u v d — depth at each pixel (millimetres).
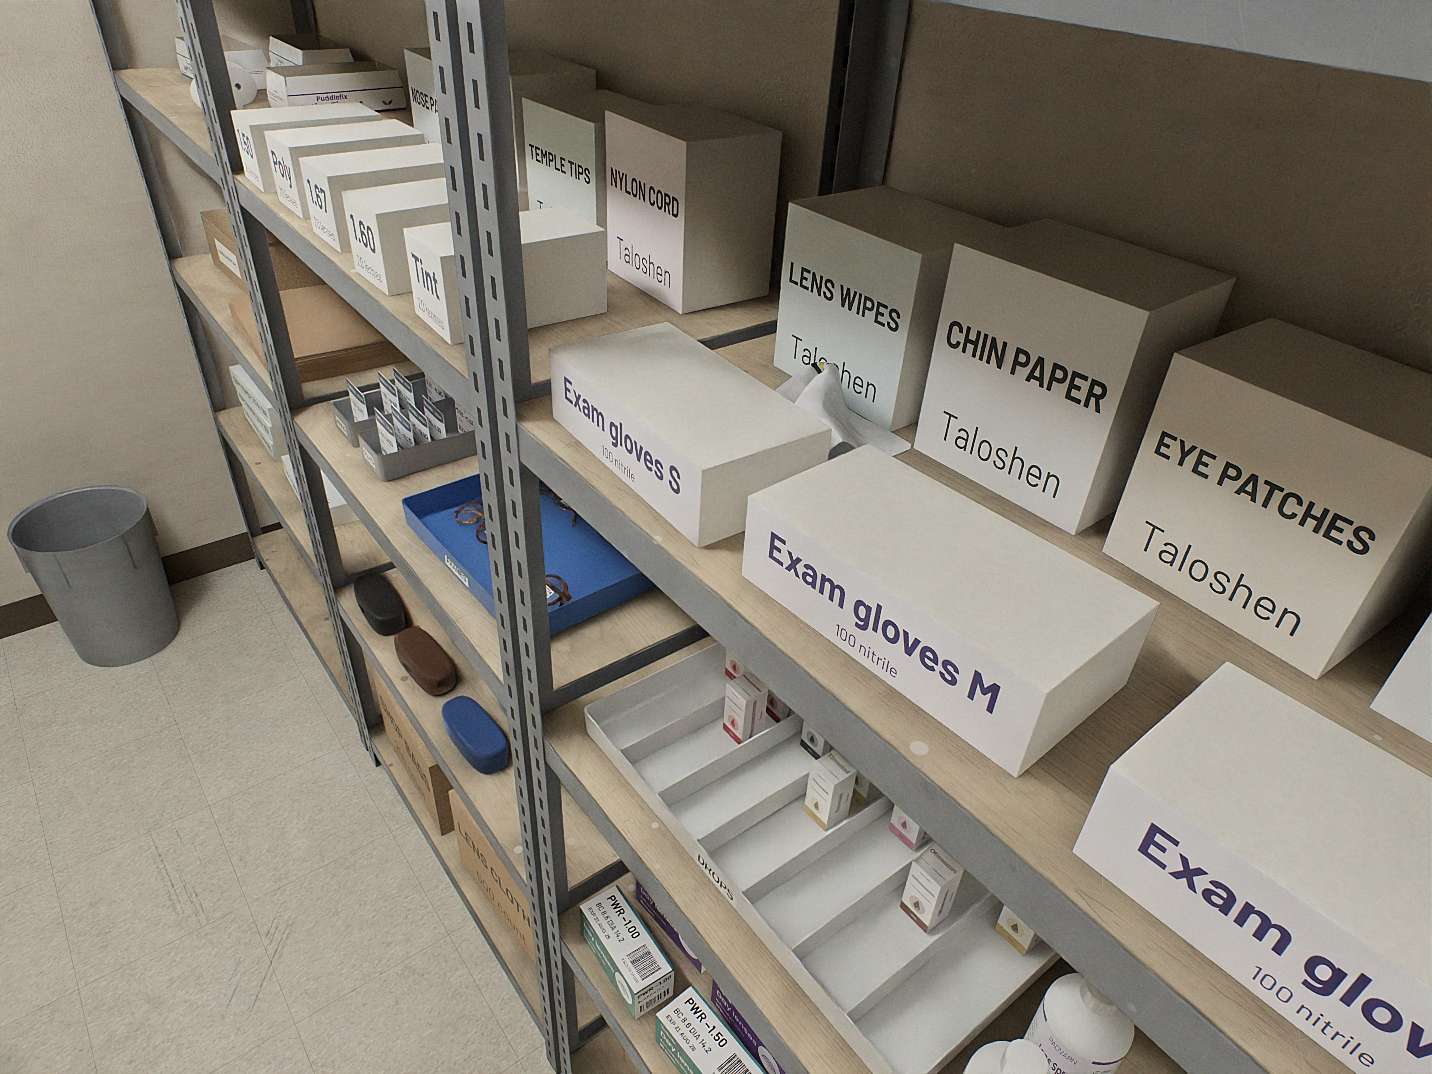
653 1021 1249
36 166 2068
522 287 825
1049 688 499
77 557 2221
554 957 1397
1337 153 662
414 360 1025
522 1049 1712
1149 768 457
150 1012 1731
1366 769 464
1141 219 789
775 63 1068
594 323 1042
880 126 967
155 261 2300
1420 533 579
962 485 800
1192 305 677
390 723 2073
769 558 646
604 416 768
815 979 829
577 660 1204
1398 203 643
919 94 926
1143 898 470
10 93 1981
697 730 1114
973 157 900
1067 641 532
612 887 1335
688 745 1094
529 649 1023
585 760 1070
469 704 1636
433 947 1863
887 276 810
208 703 2360
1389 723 590
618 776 1053
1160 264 721
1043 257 719
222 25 2151
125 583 2331
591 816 1047
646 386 767
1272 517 610
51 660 2453
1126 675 595
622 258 1148
